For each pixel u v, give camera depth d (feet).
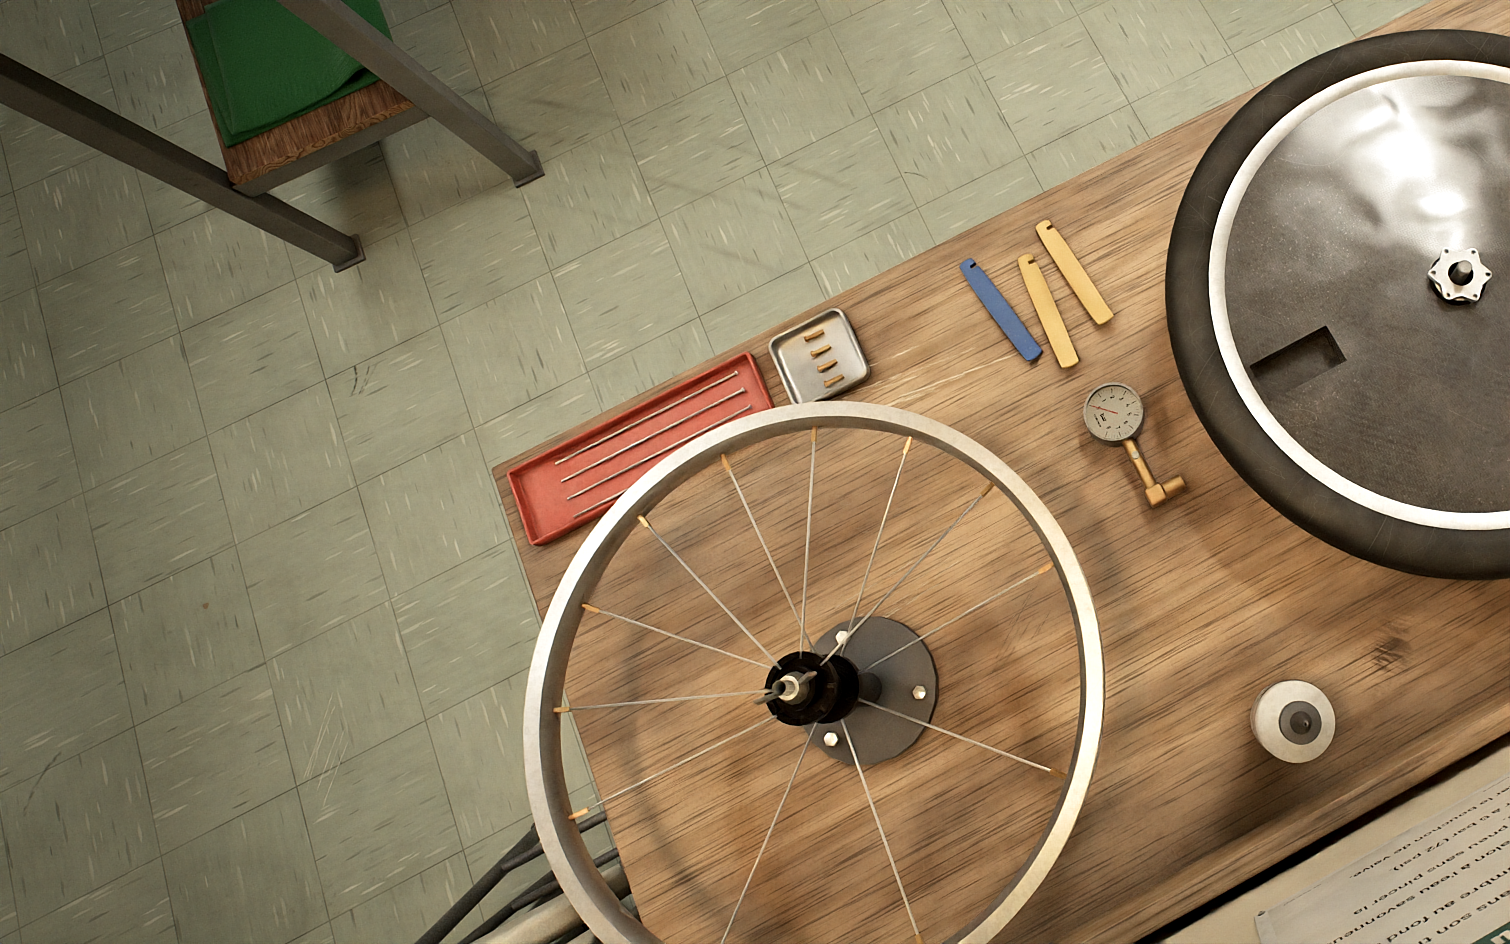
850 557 2.987
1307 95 3.000
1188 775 2.783
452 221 6.692
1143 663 2.867
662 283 6.497
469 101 6.927
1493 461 2.703
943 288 3.193
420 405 6.363
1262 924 2.071
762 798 2.823
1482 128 2.956
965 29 6.873
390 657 5.958
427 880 5.624
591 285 6.519
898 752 2.805
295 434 6.354
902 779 2.818
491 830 5.675
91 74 7.130
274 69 5.843
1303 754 2.476
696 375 3.160
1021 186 6.545
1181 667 2.859
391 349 6.473
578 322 6.456
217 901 5.654
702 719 2.887
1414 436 2.729
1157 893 2.548
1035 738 2.829
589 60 6.964
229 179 5.792
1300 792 2.757
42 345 6.601
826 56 6.874
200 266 6.697
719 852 2.791
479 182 6.758
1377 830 2.416
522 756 5.772
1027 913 2.713
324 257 6.498
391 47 5.545
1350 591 2.890
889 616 2.936
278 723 5.891
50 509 6.305
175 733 5.907
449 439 6.294
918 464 3.050
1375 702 2.808
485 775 5.755
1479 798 2.126
